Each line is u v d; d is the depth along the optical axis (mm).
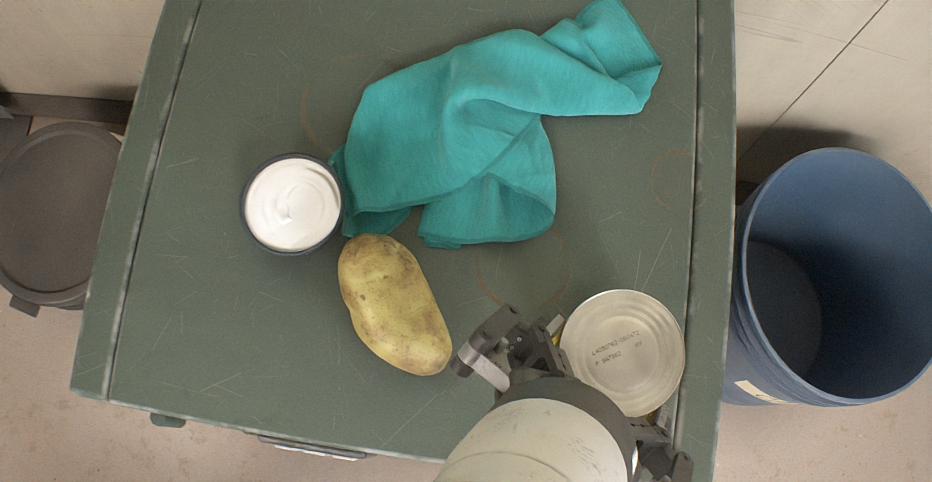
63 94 1169
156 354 559
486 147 573
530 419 309
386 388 553
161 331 563
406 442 544
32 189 988
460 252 576
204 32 620
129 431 1149
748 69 817
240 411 549
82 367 556
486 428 312
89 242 970
